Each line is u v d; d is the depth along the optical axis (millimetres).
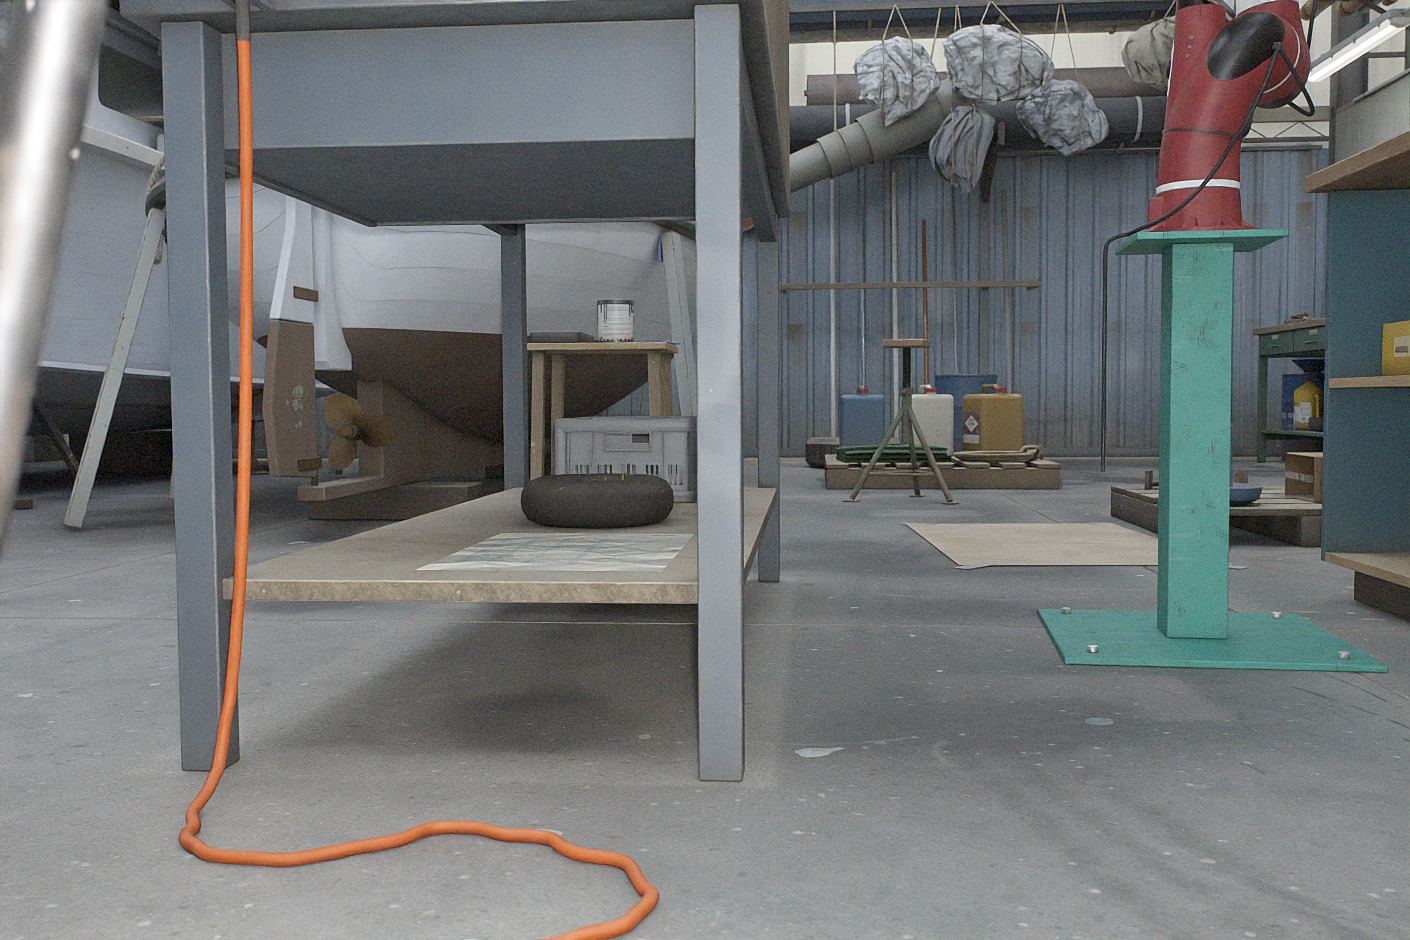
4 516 352
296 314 3793
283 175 1719
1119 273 9407
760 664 2098
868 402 6858
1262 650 2127
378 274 4056
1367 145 8472
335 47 1496
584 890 1133
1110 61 9377
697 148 1417
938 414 6855
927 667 2067
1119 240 9397
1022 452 6364
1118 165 9379
